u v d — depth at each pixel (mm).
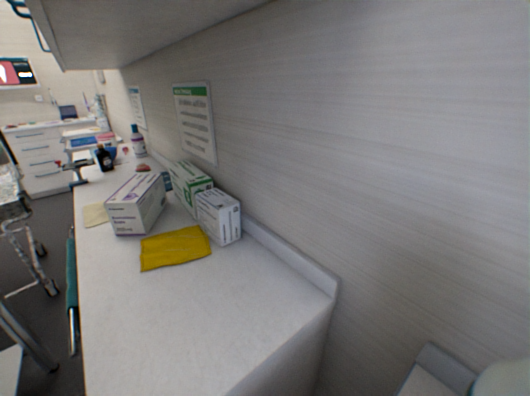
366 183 322
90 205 794
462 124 217
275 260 536
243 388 338
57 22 393
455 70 209
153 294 453
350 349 458
